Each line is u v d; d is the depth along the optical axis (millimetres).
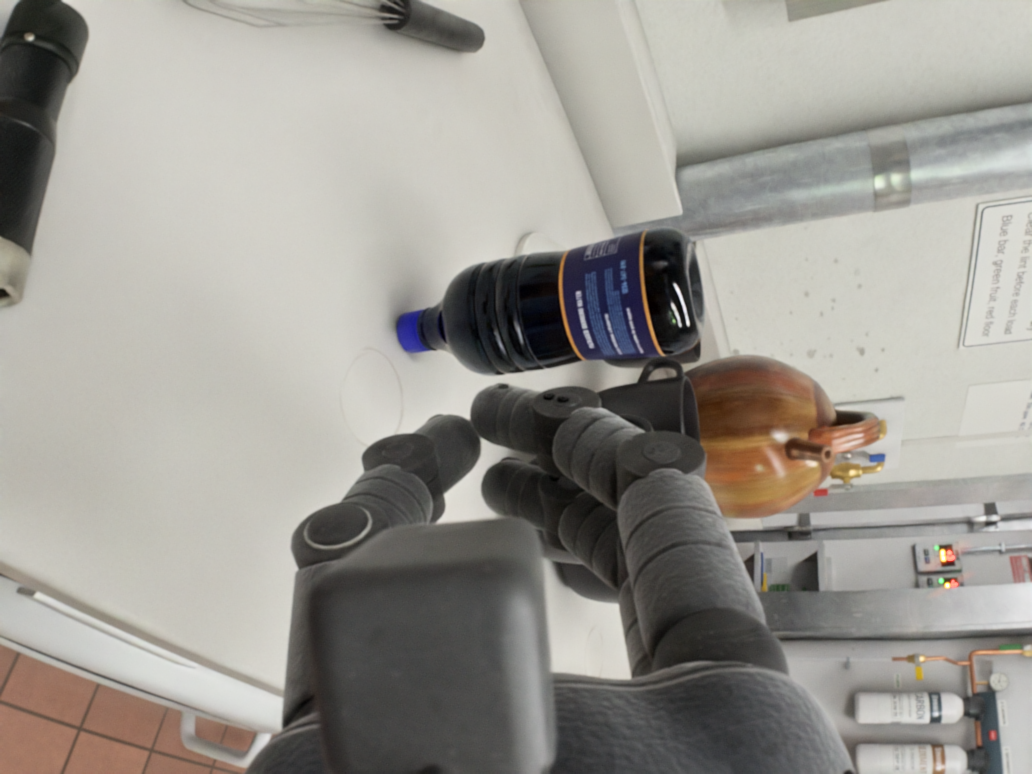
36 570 175
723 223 752
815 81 684
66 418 189
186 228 238
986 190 640
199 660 239
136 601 204
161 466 220
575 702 92
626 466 160
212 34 253
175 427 227
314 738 97
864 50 642
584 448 177
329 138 320
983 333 925
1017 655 1857
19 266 158
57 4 167
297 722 105
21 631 433
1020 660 1844
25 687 884
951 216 781
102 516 197
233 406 252
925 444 1184
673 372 1002
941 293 887
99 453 198
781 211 720
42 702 905
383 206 359
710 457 726
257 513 258
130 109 216
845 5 571
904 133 648
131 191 216
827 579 2420
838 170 675
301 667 128
